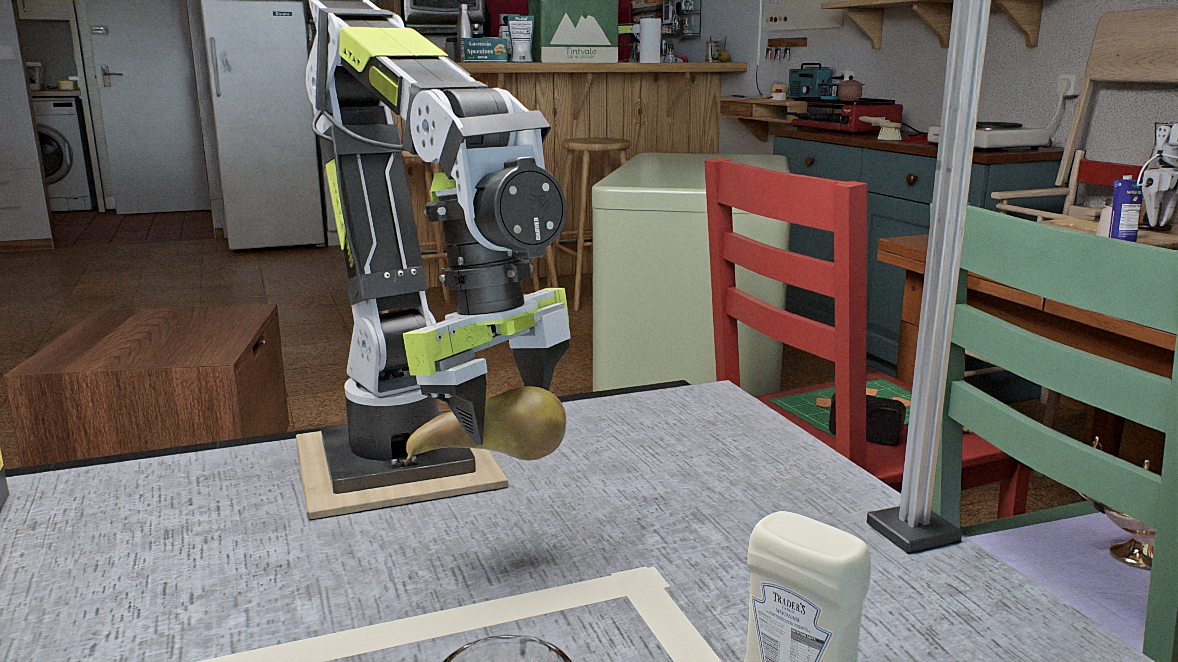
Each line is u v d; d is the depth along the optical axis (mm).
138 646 668
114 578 755
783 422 1081
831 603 516
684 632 684
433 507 875
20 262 5207
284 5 5132
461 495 899
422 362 671
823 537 536
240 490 909
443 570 768
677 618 701
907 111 3637
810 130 3676
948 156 727
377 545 807
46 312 4184
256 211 5364
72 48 7105
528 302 751
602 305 1970
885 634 683
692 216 1878
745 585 746
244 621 698
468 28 4219
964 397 1210
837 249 1389
